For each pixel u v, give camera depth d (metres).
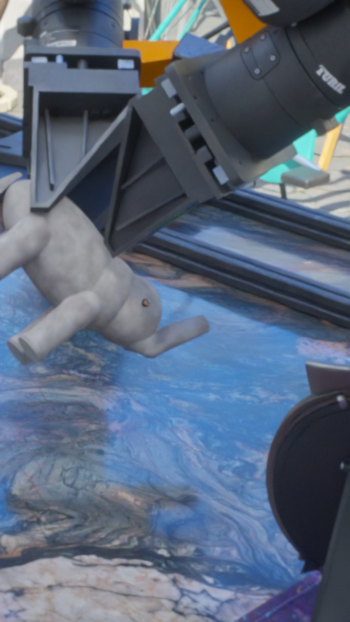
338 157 3.988
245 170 0.718
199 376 0.910
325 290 1.016
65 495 0.759
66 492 0.762
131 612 0.662
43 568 0.692
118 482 0.776
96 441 0.819
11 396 0.868
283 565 0.707
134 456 0.805
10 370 0.903
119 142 0.874
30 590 0.674
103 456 0.803
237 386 0.899
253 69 0.713
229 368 0.924
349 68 0.695
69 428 0.832
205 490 0.773
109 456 0.803
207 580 0.690
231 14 0.727
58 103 0.811
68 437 0.822
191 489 0.773
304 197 3.619
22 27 0.884
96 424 0.839
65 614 0.657
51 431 0.828
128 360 0.927
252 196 1.210
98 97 0.809
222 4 0.727
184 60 0.721
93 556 0.705
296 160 3.020
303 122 0.721
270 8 0.675
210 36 0.916
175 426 0.842
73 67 0.834
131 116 0.744
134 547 0.715
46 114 0.813
